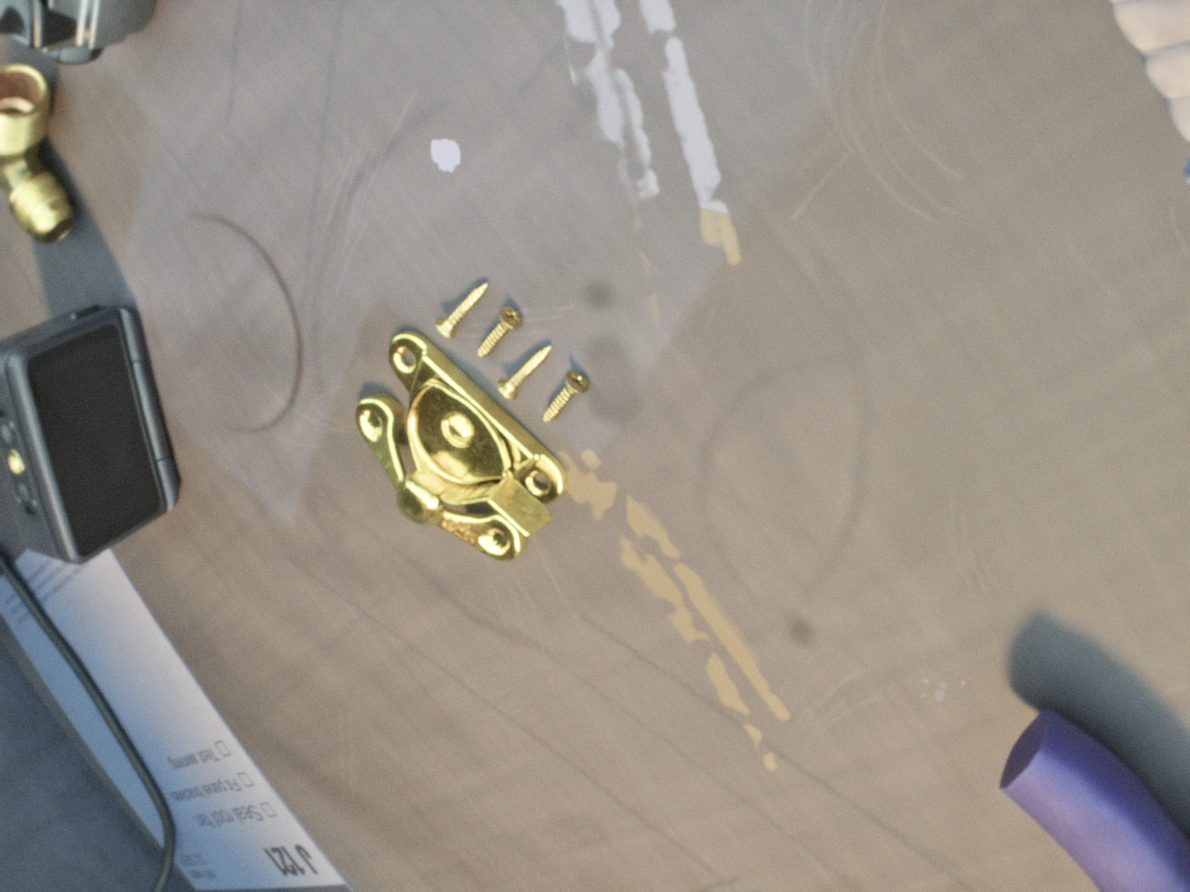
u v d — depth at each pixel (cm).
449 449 24.4
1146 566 18.8
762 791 25.9
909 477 20.5
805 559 22.4
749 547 22.9
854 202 18.6
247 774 37.6
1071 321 17.7
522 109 20.8
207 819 41.5
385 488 27.2
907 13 16.6
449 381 24.0
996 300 18.2
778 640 23.6
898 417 20.0
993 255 17.8
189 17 23.5
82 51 22.6
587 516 24.5
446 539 26.9
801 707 24.2
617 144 20.2
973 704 22.0
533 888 32.3
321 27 22.0
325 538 29.2
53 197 27.3
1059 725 19.5
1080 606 19.9
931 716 22.6
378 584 29.0
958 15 16.2
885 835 24.7
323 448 27.6
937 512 20.5
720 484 22.5
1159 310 16.8
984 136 17.0
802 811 25.6
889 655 22.4
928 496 20.5
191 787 40.7
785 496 21.9
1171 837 18.6
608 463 23.6
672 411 22.3
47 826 46.4
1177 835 18.9
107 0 21.5
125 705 40.4
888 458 20.5
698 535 23.4
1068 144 16.3
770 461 21.8
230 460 29.8
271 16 22.4
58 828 46.8
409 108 21.9
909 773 23.6
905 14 16.6
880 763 23.8
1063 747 19.0
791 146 18.7
